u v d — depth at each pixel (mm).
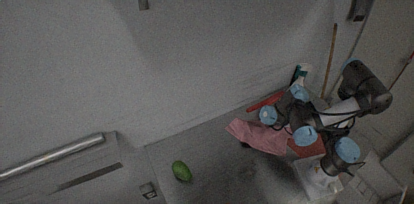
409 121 938
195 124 780
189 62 549
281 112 503
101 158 476
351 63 395
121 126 567
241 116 828
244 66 697
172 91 590
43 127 401
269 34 649
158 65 498
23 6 222
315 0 650
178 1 404
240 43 605
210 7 458
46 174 411
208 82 651
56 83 360
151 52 460
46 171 418
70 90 394
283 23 647
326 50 1023
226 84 712
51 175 412
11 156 376
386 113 1124
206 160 660
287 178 599
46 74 332
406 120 962
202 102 707
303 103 446
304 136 380
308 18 708
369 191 1242
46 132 415
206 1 440
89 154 482
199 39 512
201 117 769
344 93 428
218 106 781
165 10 403
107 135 539
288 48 776
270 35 656
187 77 585
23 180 380
